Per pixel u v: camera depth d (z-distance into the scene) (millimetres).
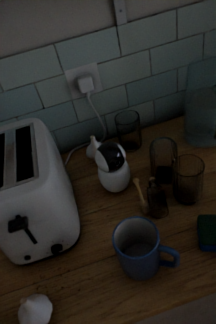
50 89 690
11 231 447
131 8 627
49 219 497
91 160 772
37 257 554
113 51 671
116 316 475
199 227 532
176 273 509
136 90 758
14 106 694
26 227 450
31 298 478
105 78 711
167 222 588
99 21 627
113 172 620
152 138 793
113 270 534
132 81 739
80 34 634
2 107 687
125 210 630
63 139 798
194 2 655
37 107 712
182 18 665
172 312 548
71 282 532
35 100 698
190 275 502
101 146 607
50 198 477
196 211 595
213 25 697
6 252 531
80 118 768
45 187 469
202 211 592
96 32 633
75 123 776
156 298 484
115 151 594
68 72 674
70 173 749
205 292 482
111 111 780
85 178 725
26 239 511
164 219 595
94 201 665
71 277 539
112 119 799
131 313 474
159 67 732
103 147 601
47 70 658
